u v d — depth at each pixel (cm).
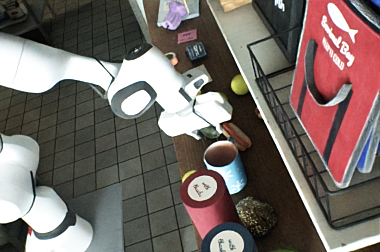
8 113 355.0
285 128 79.3
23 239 230.3
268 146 127.3
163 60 98.1
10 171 106.9
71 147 298.8
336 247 65.0
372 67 56.6
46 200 115.8
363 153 68.4
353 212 68.1
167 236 223.7
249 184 119.9
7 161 108.8
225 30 115.5
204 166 129.6
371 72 57.0
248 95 145.5
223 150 120.5
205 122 109.5
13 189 104.3
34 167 113.8
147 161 266.4
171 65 100.4
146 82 97.8
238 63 103.9
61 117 327.6
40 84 91.1
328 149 71.3
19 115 347.7
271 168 121.4
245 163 125.5
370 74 57.3
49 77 91.7
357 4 58.2
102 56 372.2
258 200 114.4
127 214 242.1
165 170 256.4
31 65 88.3
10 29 411.4
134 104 98.8
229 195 82.9
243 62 103.4
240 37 111.1
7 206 102.2
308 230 105.0
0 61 86.0
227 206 82.0
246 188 119.3
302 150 69.4
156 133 281.7
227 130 132.7
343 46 62.6
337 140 68.1
